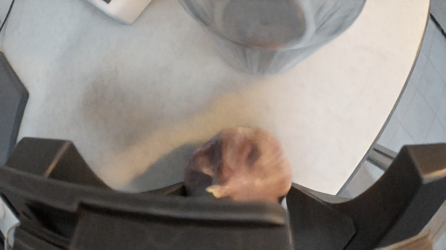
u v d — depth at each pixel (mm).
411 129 938
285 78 150
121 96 164
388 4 133
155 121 162
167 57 157
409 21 131
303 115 151
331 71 145
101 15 160
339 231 67
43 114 175
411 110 930
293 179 155
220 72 154
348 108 146
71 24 164
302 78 148
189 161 133
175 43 155
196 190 123
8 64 174
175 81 158
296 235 118
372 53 140
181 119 160
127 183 170
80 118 170
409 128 940
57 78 170
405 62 136
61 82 169
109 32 160
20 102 166
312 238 93
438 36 844
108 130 167
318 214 89
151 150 165
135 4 136
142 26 157
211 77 155
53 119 174
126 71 161
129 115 164
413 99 922
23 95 166
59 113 172
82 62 165
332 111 148
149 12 155
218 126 158
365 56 141
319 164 152
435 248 170
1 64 165
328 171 152
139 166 167
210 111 157
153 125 163
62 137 174
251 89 153
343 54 143
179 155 162
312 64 147
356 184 857
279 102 152
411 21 131
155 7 155
